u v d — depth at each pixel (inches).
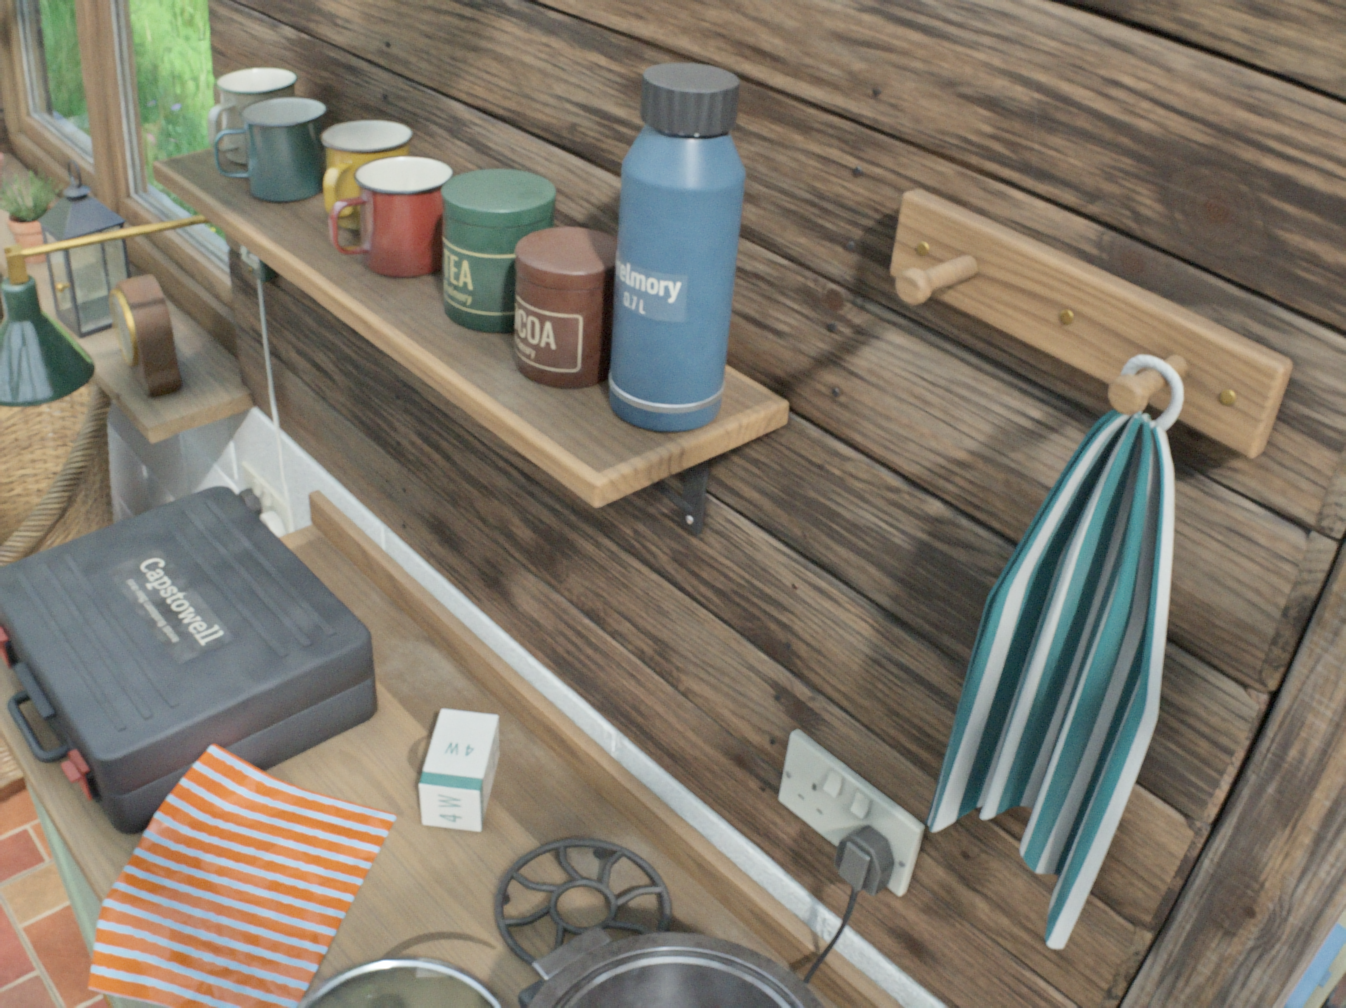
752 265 38.36
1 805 94.44
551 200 39.68
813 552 40.71
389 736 56.90
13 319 57.66
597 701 54.14
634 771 53.89
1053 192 29.77
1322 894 30.25
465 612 60.46
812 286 36.83
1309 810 29.85
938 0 30.17
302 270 44.03
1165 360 27.65
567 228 38.76
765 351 39.25
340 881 50.07
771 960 41.41
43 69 99.46
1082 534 29.73
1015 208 30.79
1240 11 24.68
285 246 45.48
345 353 60.88
